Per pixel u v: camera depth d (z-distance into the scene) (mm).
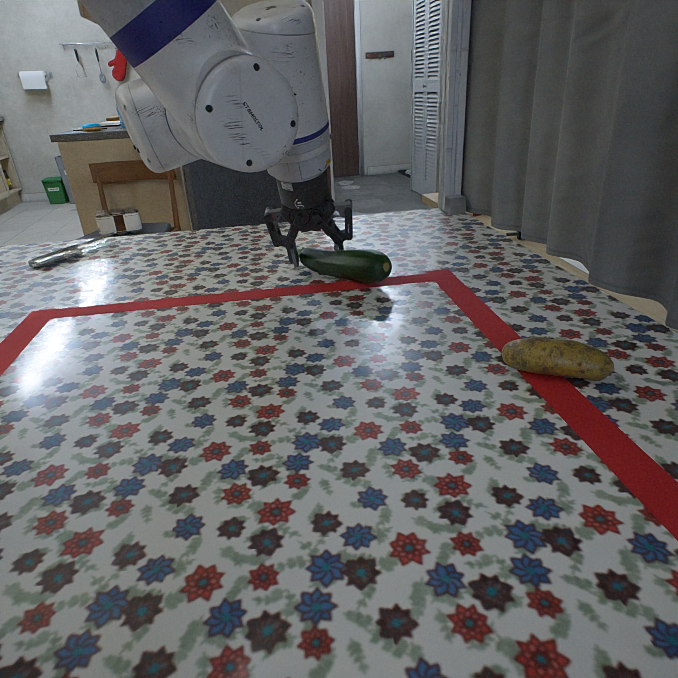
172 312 745
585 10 733
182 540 366
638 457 416
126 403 531
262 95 480
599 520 362
